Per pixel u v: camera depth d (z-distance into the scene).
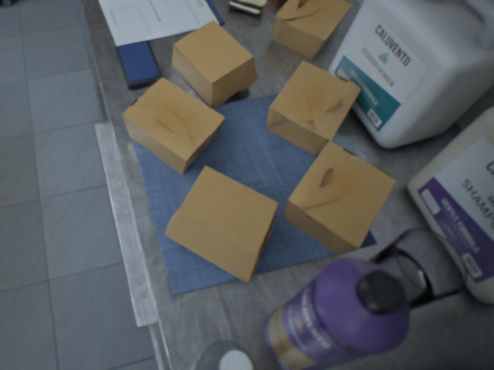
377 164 0.713
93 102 1.924
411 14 0.609
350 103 0.702
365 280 0.362
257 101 0.787
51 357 1.343
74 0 2.329
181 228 0.595
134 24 0.904
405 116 0.652
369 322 0.368
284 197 0.677
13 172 1.721
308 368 0.493
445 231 0.609
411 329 0.569
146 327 1.391
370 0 0.663
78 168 1.730
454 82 0.579
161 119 0.686
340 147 0.654
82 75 2.017
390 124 0.683
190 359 0.550
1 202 1.646
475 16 0.603
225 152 0.725
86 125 1.852
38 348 1.358
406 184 0.692
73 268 1.501
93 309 1.423
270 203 0.600
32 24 2.222
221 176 0.625
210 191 0.604
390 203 0.673
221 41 0.771
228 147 0.731
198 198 0.594
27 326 1.395
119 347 1.358
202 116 0.689
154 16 0.918
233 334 0.567
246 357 0.415
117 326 1.393
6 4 2.284
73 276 1.485
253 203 0.597
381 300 0.354
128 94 0.802
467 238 0.574
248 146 0.731
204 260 0.620
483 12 0.553
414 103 0.628
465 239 0.577
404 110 0.649
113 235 1.568
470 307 0.585
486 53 0.564
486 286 0.557
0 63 2.064
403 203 0.673
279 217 0.658
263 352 0.555
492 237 0.536
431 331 0.568
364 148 0.731
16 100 1.933
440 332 0.567
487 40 0.559
